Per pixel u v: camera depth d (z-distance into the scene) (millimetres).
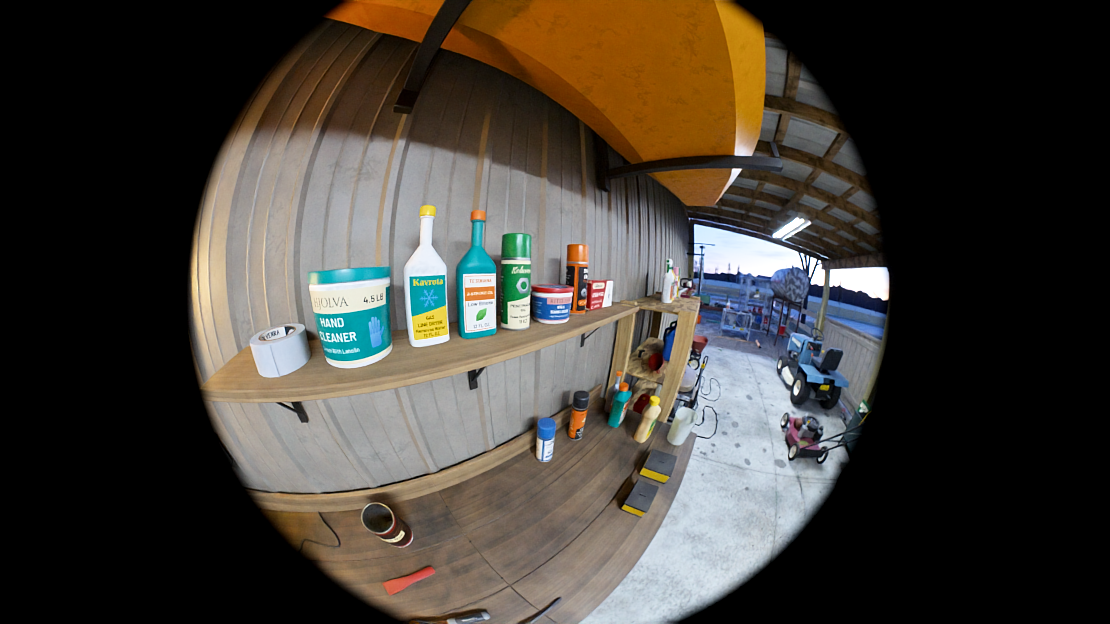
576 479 502
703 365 1748
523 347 339
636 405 1098
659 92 251
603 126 512
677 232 2377
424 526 239
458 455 489
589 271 827
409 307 279
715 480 706
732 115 195
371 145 246
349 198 250
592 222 806
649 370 1049
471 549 206
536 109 520
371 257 311
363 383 166
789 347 1613
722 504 445
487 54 228
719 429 1268
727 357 2885
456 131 373
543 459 591
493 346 328
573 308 566
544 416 759
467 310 342
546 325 461
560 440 712
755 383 1757
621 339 1045
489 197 479
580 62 220
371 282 205
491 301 370
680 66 144
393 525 159
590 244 811
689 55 103
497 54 224
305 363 145
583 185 731
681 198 958
